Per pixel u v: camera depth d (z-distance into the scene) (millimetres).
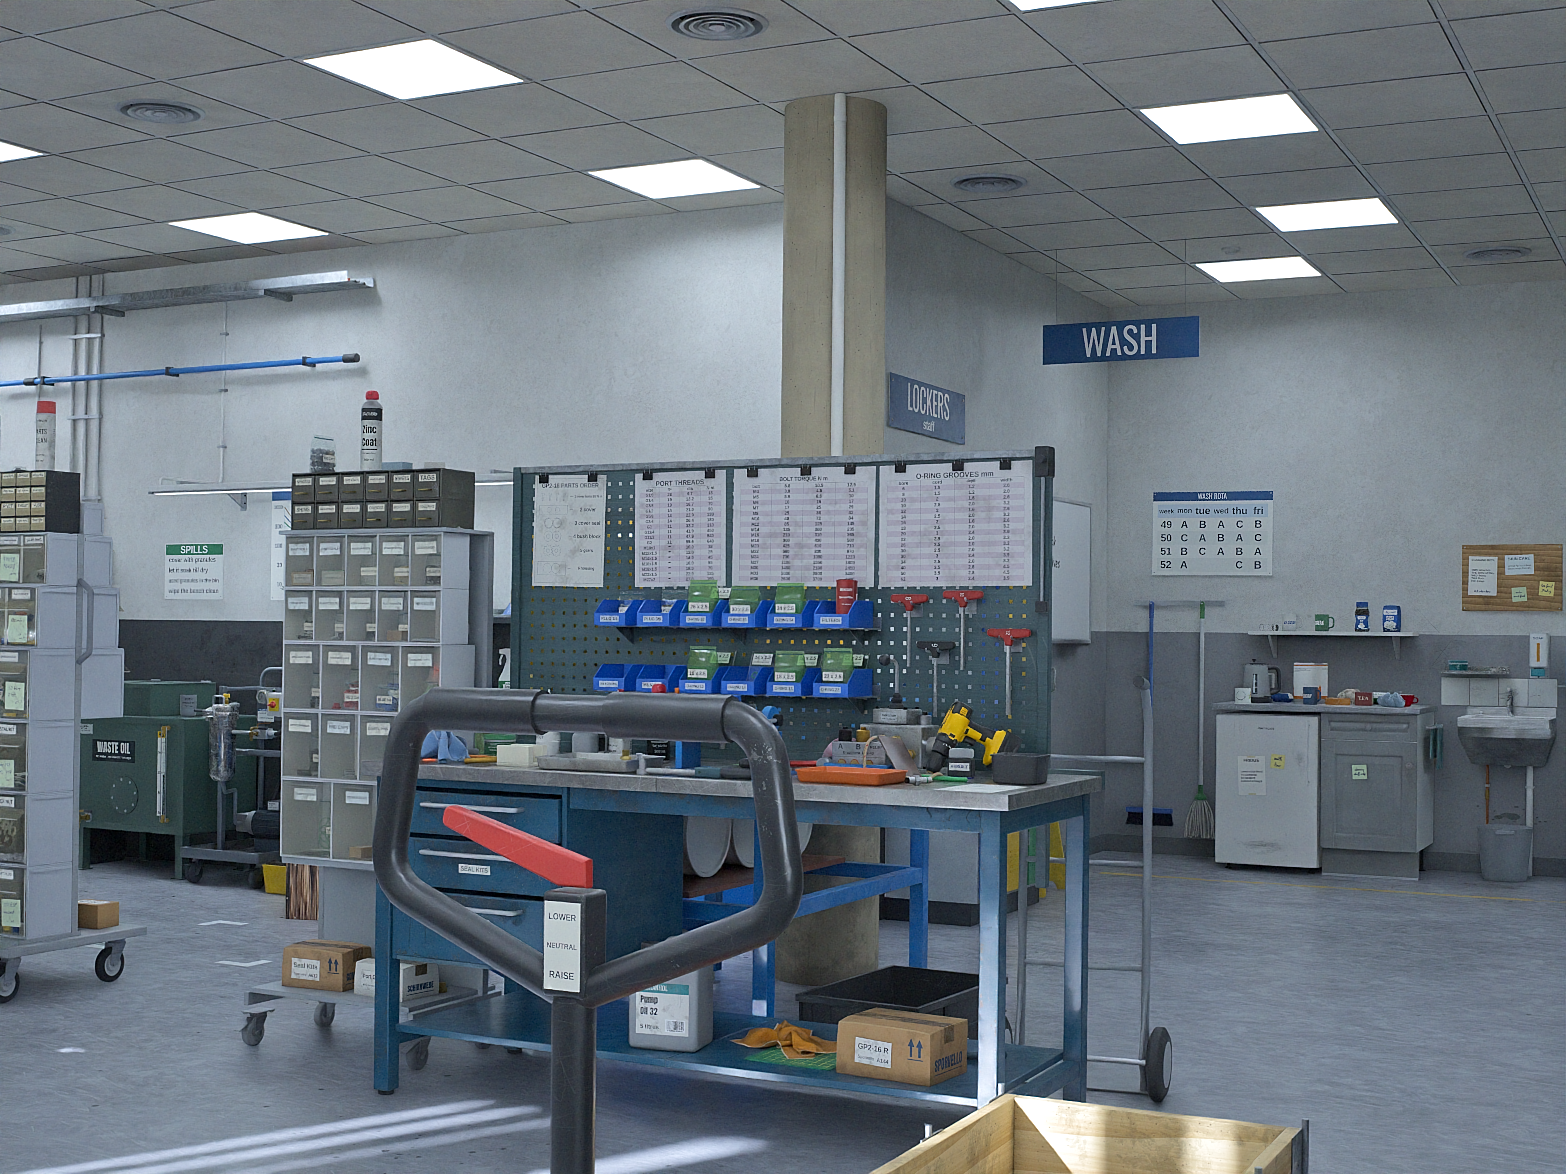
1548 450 10335
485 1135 4803
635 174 8221
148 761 9663
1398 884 9917
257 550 10103
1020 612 5122
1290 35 6200
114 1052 5656
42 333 10875
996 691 5147
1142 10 5981
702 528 5563
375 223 9289
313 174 8285
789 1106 5145
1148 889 5316
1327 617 10729
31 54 6536
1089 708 11150
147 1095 5144
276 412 10070
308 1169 4468
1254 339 11075
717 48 6439
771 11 6045
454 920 1412
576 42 6385
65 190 8603
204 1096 5147
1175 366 11281
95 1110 4970
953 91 6917
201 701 10000
